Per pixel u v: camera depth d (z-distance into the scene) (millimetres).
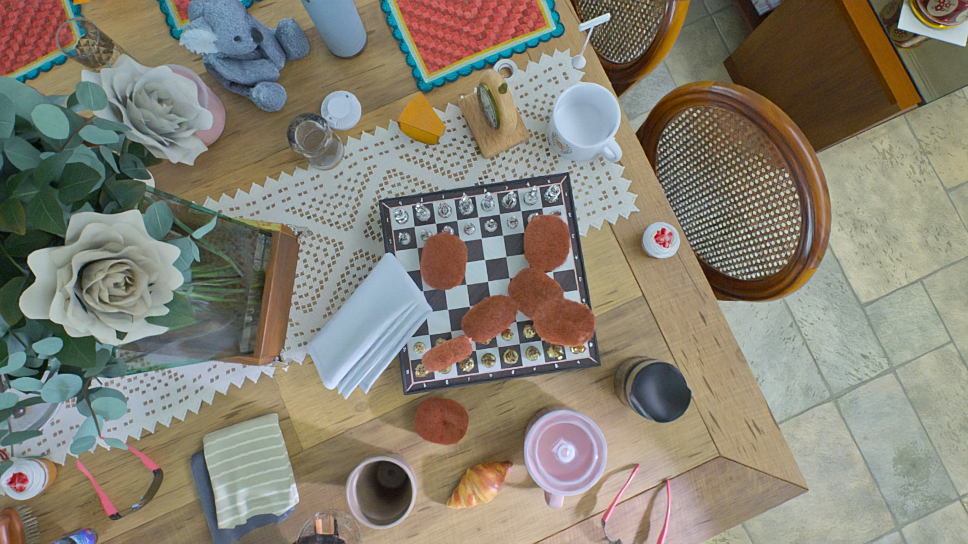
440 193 840
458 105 924
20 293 364
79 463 851
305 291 893
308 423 872
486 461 866
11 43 933
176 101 451
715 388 876
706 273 1052
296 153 916
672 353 882
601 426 871
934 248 1681
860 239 1685
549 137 901
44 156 347
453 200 841
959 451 1621
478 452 868
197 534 857
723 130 861
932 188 1700
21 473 820
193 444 870
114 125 348
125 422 873
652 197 907
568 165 910
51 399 418
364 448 869
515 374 815
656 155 1057
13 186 345
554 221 791
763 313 1664
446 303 826
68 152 342
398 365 881
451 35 935
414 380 815
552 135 876
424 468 865
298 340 883
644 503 858
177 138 453
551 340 742
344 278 894
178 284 411
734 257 973
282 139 919
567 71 926
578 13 1172
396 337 765
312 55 933
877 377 1645
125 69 416
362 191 907
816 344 1654
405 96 926
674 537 853
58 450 867
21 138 362
